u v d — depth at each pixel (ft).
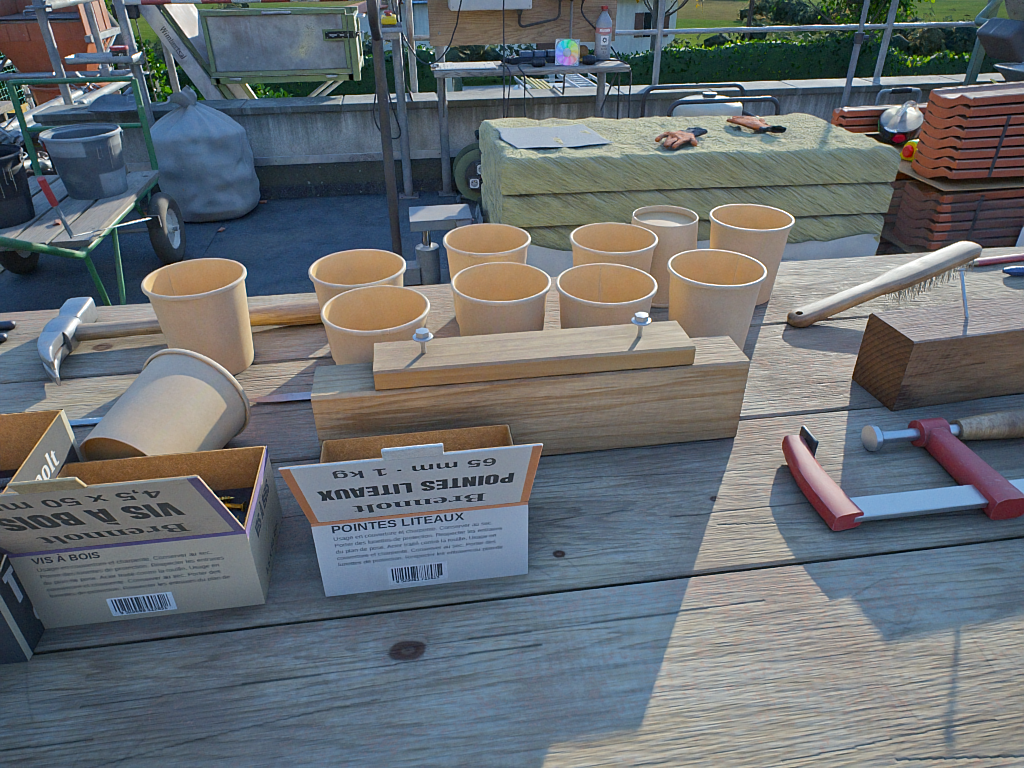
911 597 1.586
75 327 2.562
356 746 1.302
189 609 1.563
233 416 1.952
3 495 1.168
